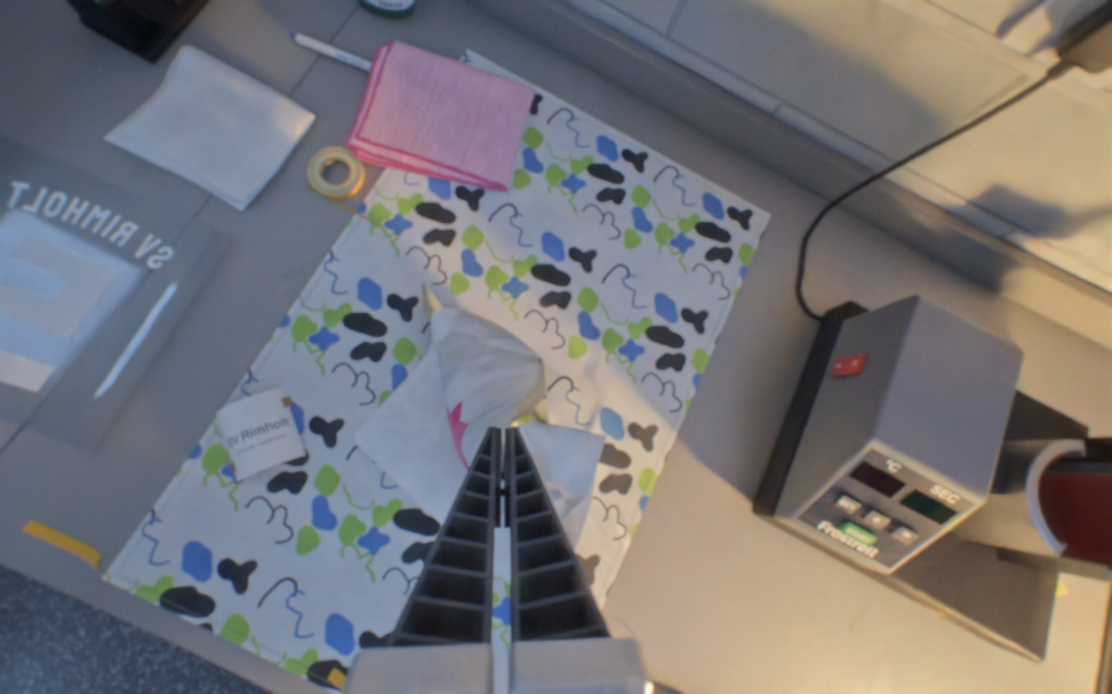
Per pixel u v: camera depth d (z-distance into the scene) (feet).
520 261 2.044
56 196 1.867
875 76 1.804
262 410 1.746
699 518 1.927
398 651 0.364
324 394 1.840
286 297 1.899
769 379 2.082
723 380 2.055
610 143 2.211
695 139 2.277
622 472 1.921
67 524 1.663
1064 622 2.029
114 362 1.776
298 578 1.707
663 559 1.879
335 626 1.692
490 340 1.645
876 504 1.571
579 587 0.448
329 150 2.006
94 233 1.857
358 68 2.133
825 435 1.697
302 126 1.997
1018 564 1.838
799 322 2.154
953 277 2.301
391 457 1.813
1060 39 1.290
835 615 1.918
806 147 2.107
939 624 1.963
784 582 1.919
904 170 2.073
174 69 1.991
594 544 1.854
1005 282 2.244
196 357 1.814
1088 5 1.248
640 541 1.881
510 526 0.539
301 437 1.800
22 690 3.749
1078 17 1.272
